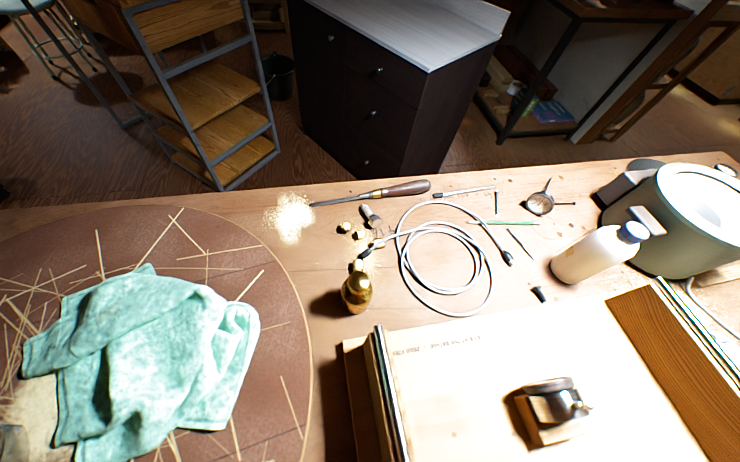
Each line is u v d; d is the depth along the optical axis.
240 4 1.166
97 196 1.565
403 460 0.252
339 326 0.418
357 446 0.326
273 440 0.318
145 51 0.949
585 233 0.556
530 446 0.339
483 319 0.423
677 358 0.367
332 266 0.472
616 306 0.437
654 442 0.352
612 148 2.198
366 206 0.531
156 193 1.608
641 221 0.452
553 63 1.589
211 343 0.349
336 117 1.541
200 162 1.449
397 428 0.265
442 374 0.376
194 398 0.317
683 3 1.496
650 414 0.369
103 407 0.311
